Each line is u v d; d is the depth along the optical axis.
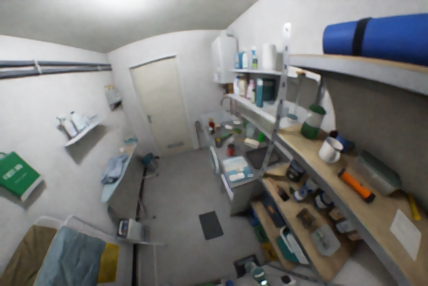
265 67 0.658
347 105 0.296
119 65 1.097
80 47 0.433
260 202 0.938
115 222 0.775
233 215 1.316
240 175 0.853
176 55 1.330
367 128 0.217
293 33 0.410
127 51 1.022
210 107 2.076
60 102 0.378
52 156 0.308
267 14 0.485
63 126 0.424
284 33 0.227
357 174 0.200
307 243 0.295
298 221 0.406
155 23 0.710
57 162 0.343
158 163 2.263
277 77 0.752
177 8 0.549
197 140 2.444
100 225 0.564
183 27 0.989
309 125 0.397
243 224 1.188
